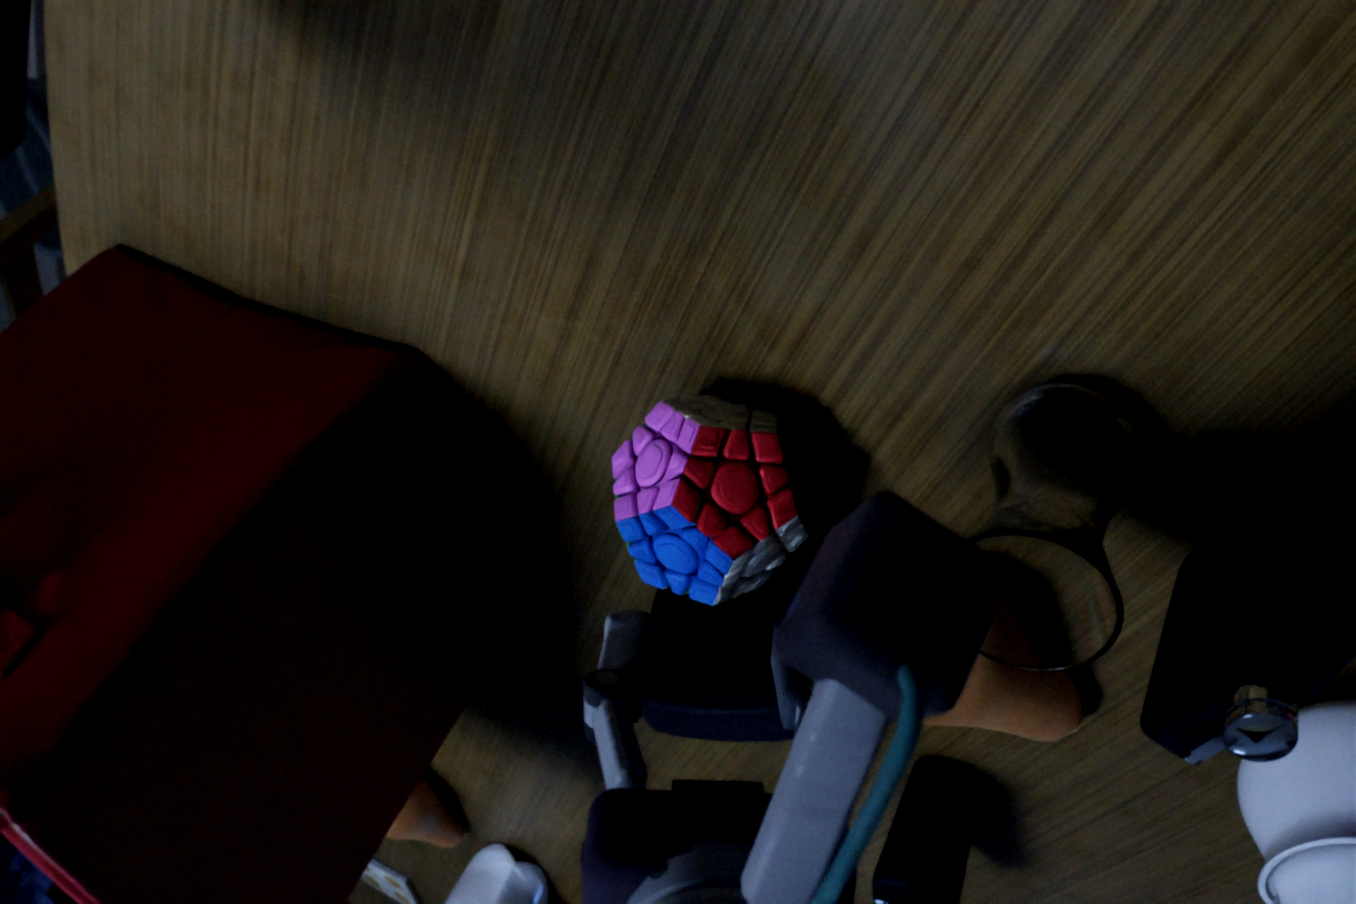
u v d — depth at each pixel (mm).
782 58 300
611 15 306
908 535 134
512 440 468
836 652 129
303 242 426
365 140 373
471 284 409
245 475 375
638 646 265
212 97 382
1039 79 278
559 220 371
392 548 475
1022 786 516
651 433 376
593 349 411
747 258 356
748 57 303
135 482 364
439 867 988
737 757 592
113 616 316
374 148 375
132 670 307
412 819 767
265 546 372
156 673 319
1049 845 546
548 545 514
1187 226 292
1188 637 338
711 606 416
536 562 529
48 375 398
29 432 372
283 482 378
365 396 420
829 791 146
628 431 436
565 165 353
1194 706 310
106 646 306
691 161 336
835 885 129
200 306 455
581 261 381
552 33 317
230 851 390
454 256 401
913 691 123
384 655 495
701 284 370
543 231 377
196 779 357
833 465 409
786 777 147
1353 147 256
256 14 344
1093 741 472
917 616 132
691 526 358
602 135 339
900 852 468
